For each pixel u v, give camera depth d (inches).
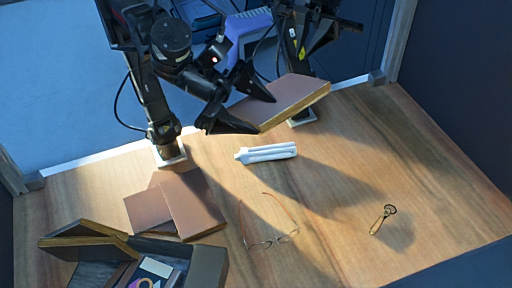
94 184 44.65
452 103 44.00
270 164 45.04
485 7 36.53
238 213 41.33
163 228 39.85
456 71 42.08
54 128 94.25
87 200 43.36
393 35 47.98
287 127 48.38
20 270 38.72
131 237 37.11
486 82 38.89
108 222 41.51
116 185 44.40
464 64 40.80
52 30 119.86
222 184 43.70
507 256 3.79
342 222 40.04
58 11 126.31
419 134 46.58
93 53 111.64
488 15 36.48
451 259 3.85
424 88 47.59
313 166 44.54
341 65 79.01
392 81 52.09
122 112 96.35
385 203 41.12
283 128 48.32
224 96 28.51
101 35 116.85
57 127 94.40
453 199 40.98
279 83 32.09
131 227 41.00
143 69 39.07
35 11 127.06
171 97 98.70
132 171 45.50
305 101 29.46
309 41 89.14
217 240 39.56
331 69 83.42
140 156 46.81
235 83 30.29
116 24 36.70
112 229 34.09
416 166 43.78
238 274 37.28
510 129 37.89
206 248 35.66
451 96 43.83
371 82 51.75
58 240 34.50
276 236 39.48
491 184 41.84
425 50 45.52
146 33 28.25
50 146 90.76
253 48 109.10
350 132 47.34
